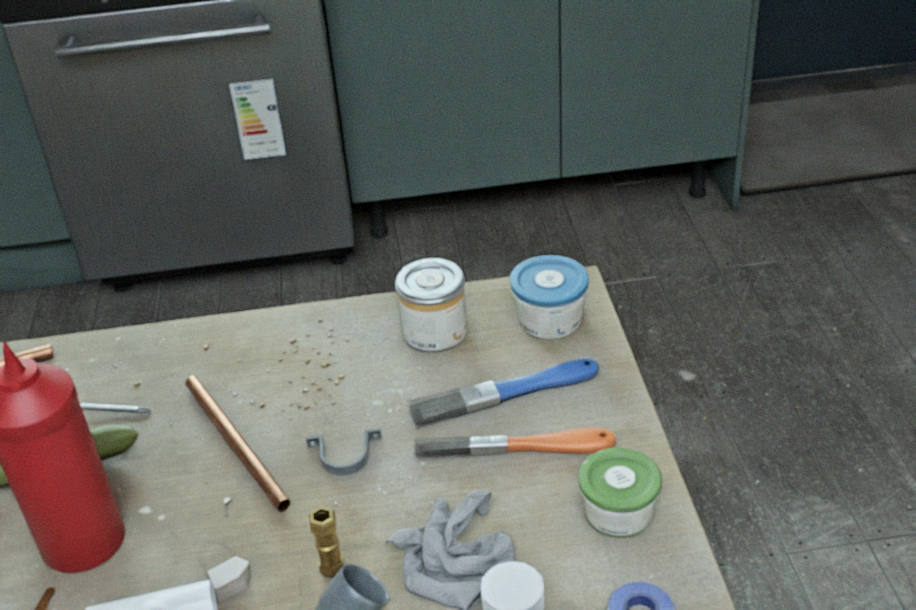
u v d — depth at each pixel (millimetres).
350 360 1233
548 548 1008
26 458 928
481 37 2353
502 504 1053
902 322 2343
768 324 2364
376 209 2664
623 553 999
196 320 1307
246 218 2406
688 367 2272
